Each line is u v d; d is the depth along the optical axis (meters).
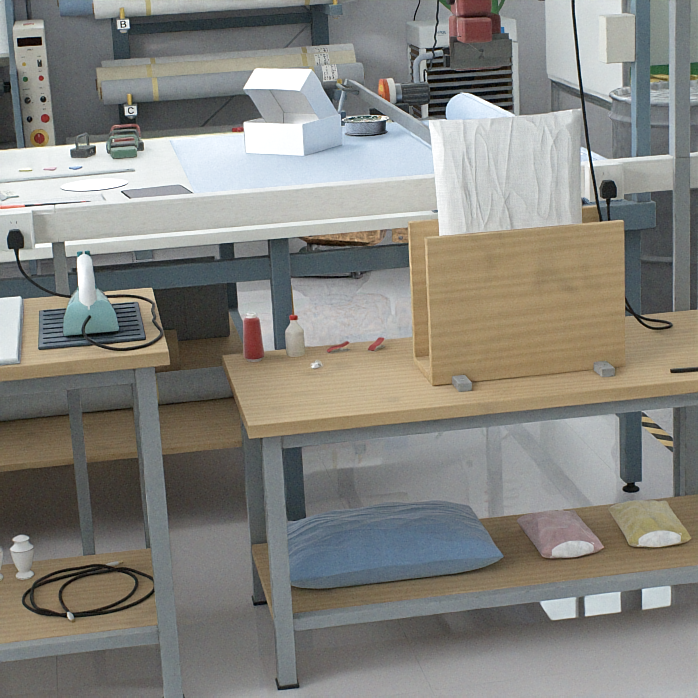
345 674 3.742
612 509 4.091
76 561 3.983
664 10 8.102
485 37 3.530
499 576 3.819
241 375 3.845
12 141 8.360
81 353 3.417
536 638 3.866
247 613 4.082
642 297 6.290
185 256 8.040
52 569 3.944
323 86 8.103
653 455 5.012
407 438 5.281
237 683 3.728
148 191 4.887
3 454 4.528
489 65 3.627
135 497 4.899
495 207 3.707
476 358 3.685
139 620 3.644
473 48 3.598
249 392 3.714
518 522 4.063
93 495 4.934
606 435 5.209
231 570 4.342
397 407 3.554
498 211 3.710
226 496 4.867
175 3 7.897
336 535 3.809
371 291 7.169
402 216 4.351
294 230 4.311
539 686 3.640
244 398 3.673
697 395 3.680
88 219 3.909
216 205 3.951
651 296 6.259
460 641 3.872
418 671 3.738
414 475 4.954
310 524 3.874
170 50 8.529
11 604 3.762
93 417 4.804
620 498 4.688
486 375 3.699
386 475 4.967
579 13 7.475
